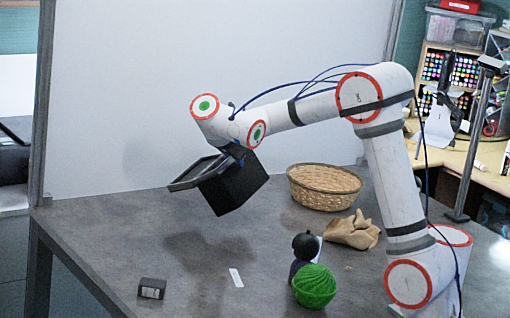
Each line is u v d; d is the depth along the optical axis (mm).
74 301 3044
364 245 2636
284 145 3095
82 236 2490
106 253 2418
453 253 2147
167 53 2718
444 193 3945
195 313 2197
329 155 3226
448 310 2247
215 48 2805
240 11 2808
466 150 3904
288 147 3108
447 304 2245
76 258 2402
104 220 2601
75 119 2627
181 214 2709
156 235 2557
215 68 2831
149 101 2742
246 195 2609
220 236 2607
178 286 2307
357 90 2073
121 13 2589
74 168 2682
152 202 2760
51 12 2443
